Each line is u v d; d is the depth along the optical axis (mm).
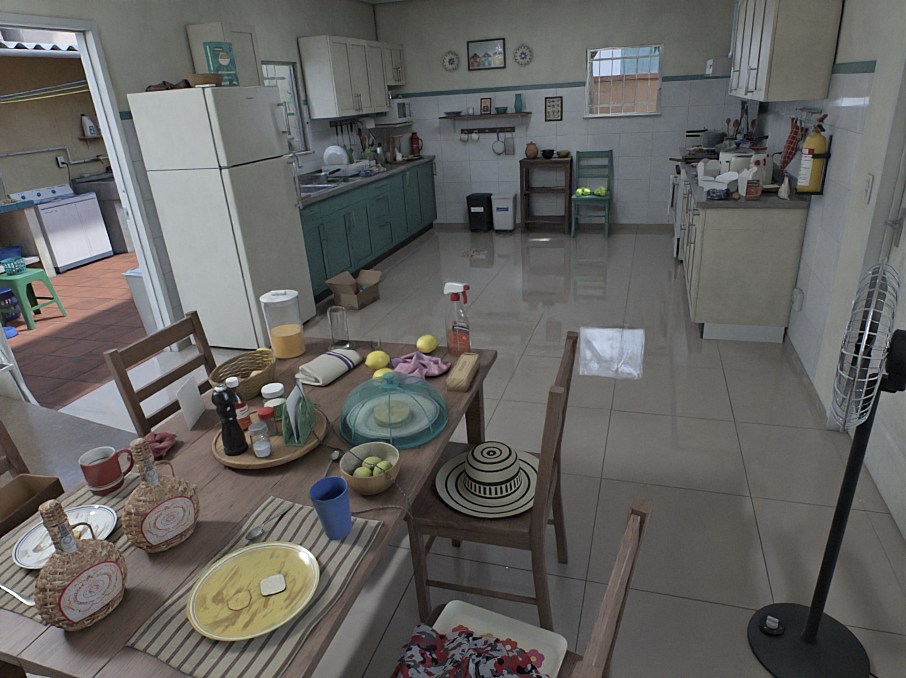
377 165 6152
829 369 2813
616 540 2201
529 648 1284
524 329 4182
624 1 5942
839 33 2994
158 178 3720
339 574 1120
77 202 6654
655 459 2656
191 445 1591
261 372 1814
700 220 3639
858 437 1421
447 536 1731
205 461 1514
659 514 2318
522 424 3004
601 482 2528
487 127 6848
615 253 5887
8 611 1082
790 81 3134
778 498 2358
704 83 6019
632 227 6808
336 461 1479
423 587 1837
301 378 1909
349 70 5632
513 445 2833
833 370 2754
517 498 1764
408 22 6642
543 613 1738
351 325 4468
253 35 4257
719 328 3792
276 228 4052
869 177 2428
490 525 1663
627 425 2934
